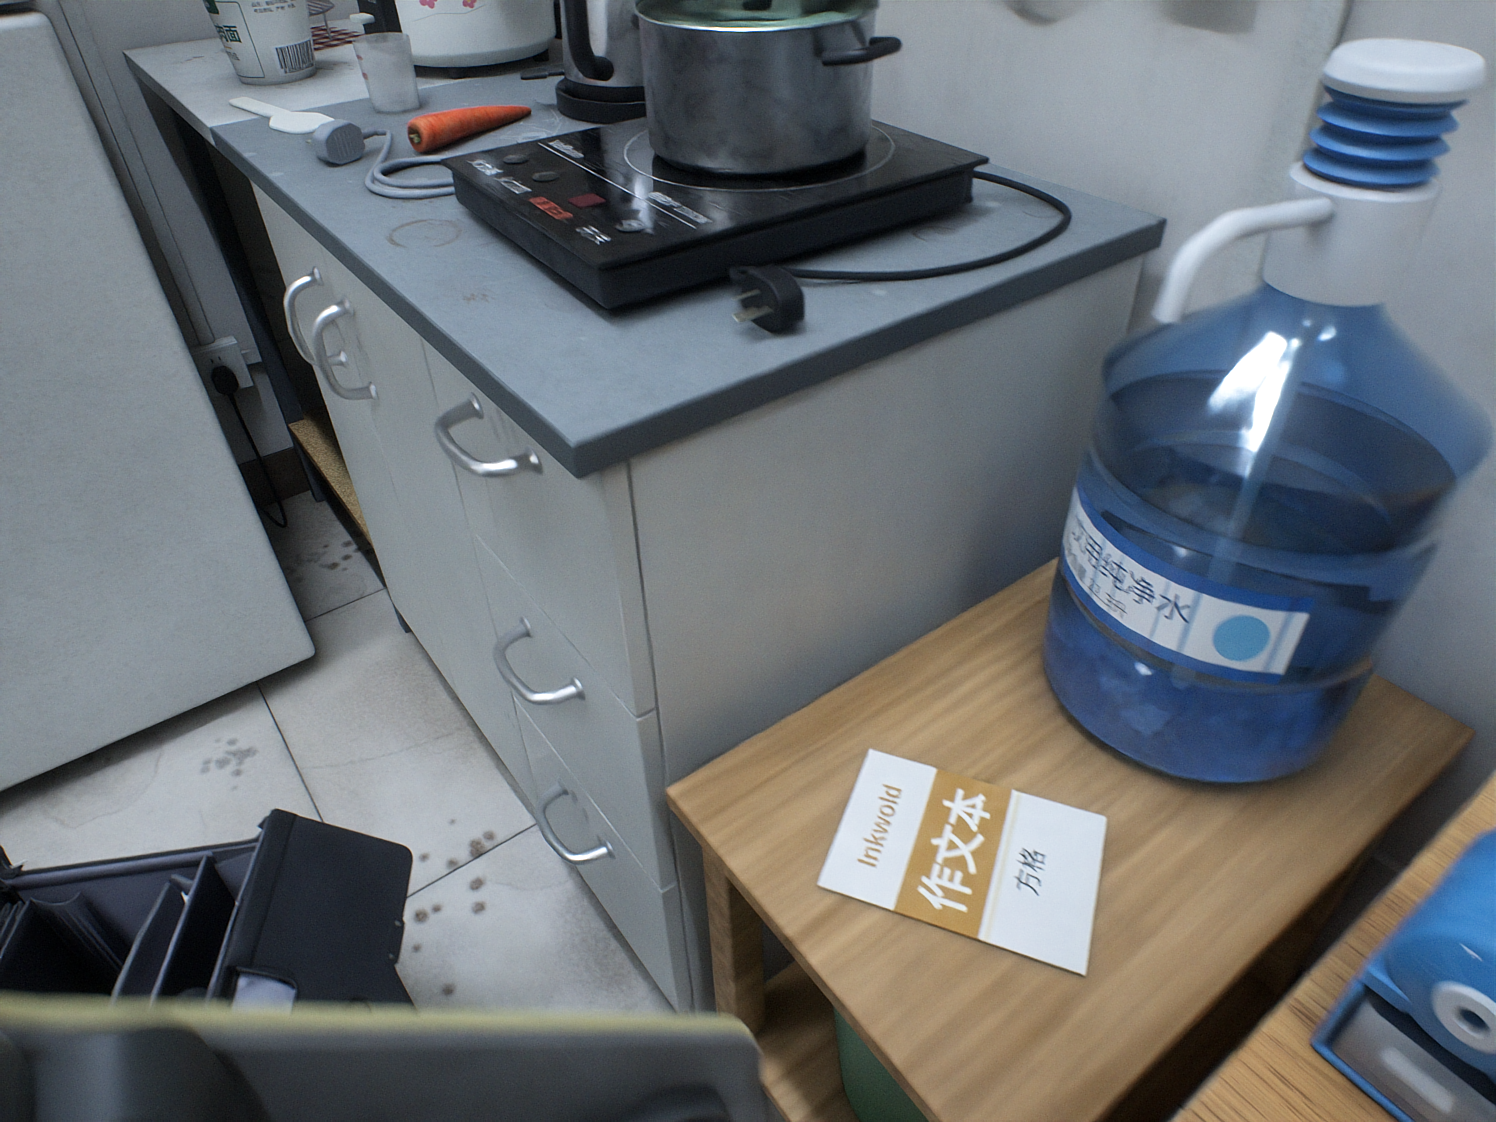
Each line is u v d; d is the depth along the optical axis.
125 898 0.883
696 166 0.754
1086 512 0.679
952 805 0.705
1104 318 0.829
